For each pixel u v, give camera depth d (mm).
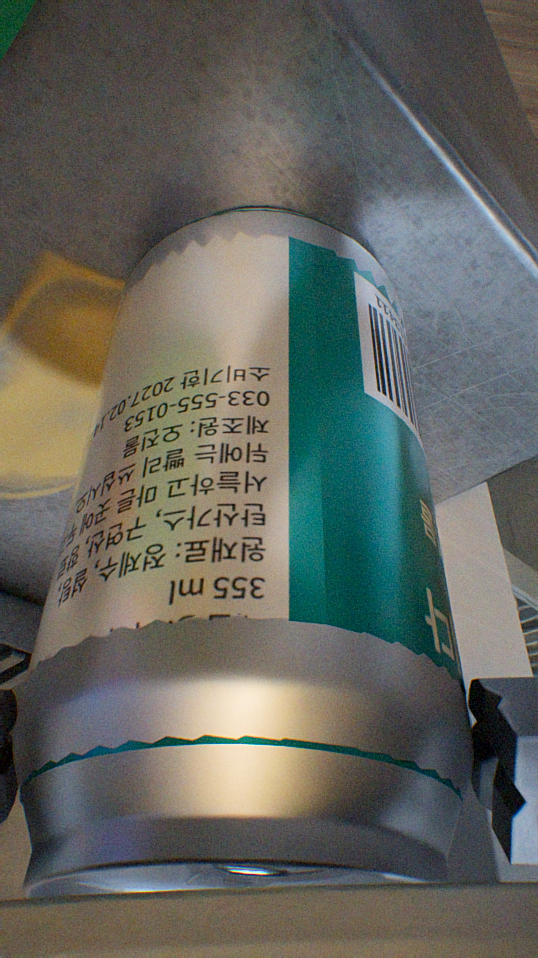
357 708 78
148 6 119
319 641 81
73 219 151
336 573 87
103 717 79
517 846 89
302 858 72
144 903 51
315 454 98
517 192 174
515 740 86
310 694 77
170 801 75
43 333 176
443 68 185
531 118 996
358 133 135
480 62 254
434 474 219
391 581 91
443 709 87
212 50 124
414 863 79
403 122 133
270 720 76
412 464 112
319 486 95
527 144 253
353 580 87
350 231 151
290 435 99
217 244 129
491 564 270
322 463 97
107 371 128
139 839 74
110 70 127
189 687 77
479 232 151
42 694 87
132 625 83
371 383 114
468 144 152
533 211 180
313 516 91
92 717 80
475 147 157
